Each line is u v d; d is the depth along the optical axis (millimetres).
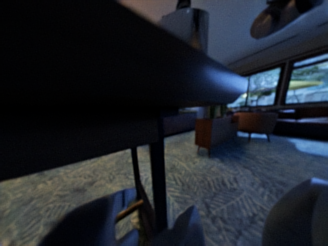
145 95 63
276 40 2211
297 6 173
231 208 665
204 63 73
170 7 1412
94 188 908
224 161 1276
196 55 67
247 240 499
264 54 2766
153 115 173
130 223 602
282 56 2541
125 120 145
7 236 565
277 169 1060
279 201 181
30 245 520
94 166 1304
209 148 1324
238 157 1365
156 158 263
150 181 966
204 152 1581
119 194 109
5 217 676
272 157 1321
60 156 107
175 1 1339
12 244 528
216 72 86
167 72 59
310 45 2179
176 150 1718
